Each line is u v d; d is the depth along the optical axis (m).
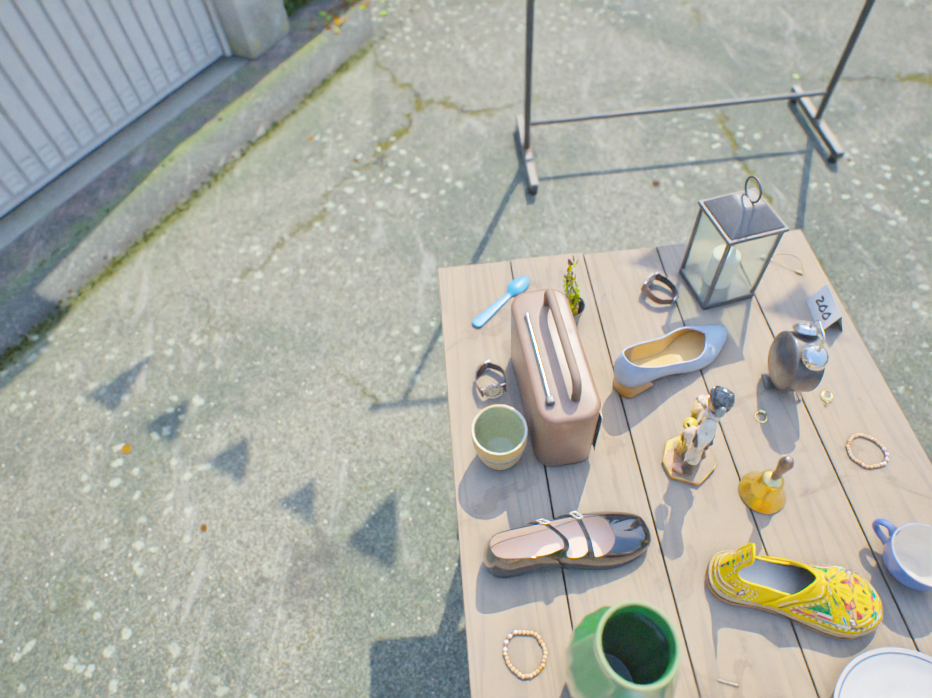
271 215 2.500
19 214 2.594
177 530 1.764
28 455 1.931
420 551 1.689
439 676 1.512
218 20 3.078
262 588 1.657
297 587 1.653
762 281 1.203
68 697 1.534
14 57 2.382
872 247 2.214
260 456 1.883
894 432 1.008
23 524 1.803
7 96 2.412
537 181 2.431
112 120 2.813
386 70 3.054
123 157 2.780
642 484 0.984
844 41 2.960
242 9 2.996
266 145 2.766
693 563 0.909
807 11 3.131
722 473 0.985
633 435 1.032
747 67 2.887
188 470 1.870
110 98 2.767
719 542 0.924
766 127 2.630
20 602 1.674
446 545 1.694
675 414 1.050
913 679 0.801
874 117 2.625
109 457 1.912
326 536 1.728
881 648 0.813
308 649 1.564
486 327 1.179
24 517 1.815
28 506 1.833
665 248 1.268
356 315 2.177
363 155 2.684
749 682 0.818
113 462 1.901
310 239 2.407
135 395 2.038
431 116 2.816
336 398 1.985
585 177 2.518
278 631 1.593
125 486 1.853
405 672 1.521
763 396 1.060
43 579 1.706
